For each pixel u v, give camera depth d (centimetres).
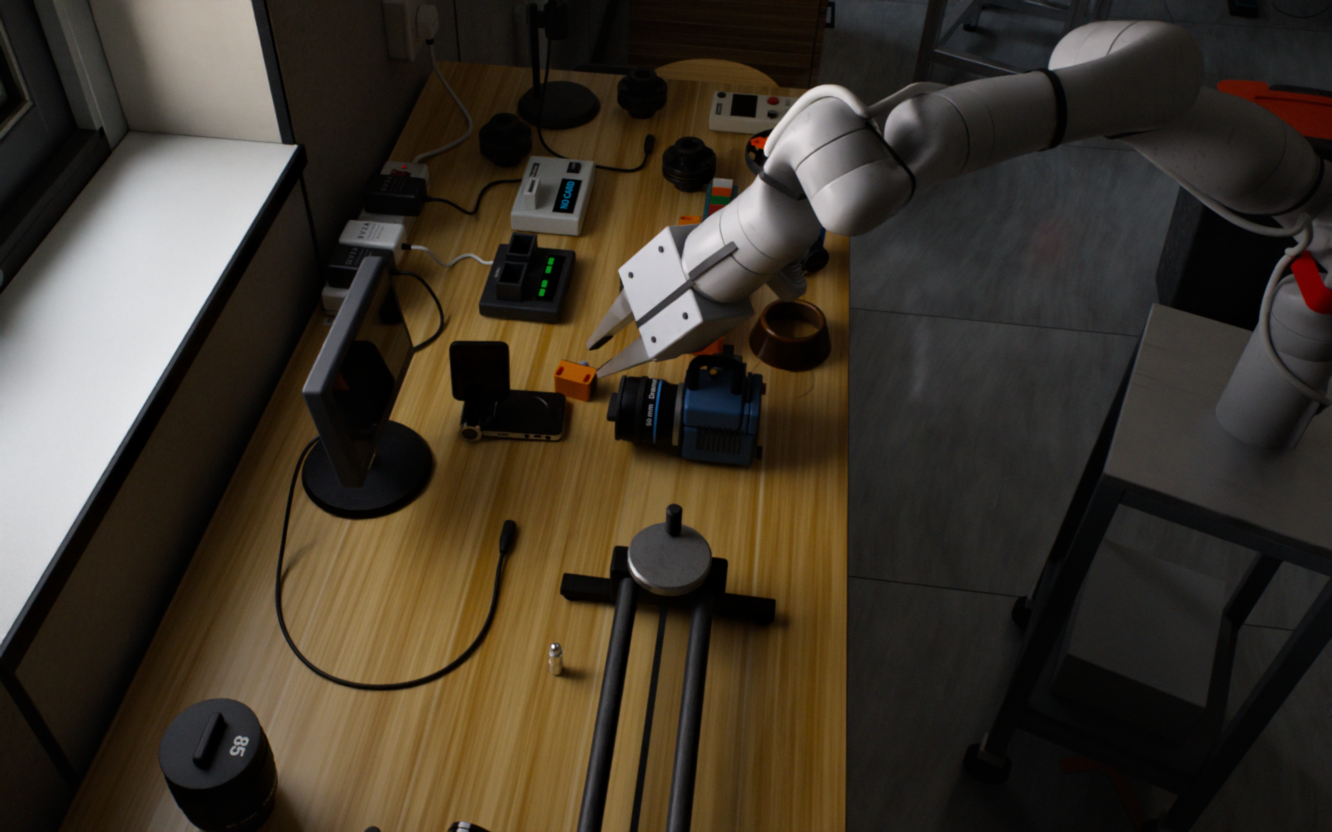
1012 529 227.1
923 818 186.4
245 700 100.3
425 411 124.4
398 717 99.1
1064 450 241.6
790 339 126.9
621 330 133.3
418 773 95.6
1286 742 195.6
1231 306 260.4
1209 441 143.9
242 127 128.8
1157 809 187.4
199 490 114.5
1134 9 374.5
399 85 164.0
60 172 119.9
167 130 130.6
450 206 149.9
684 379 127.7
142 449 100.8
